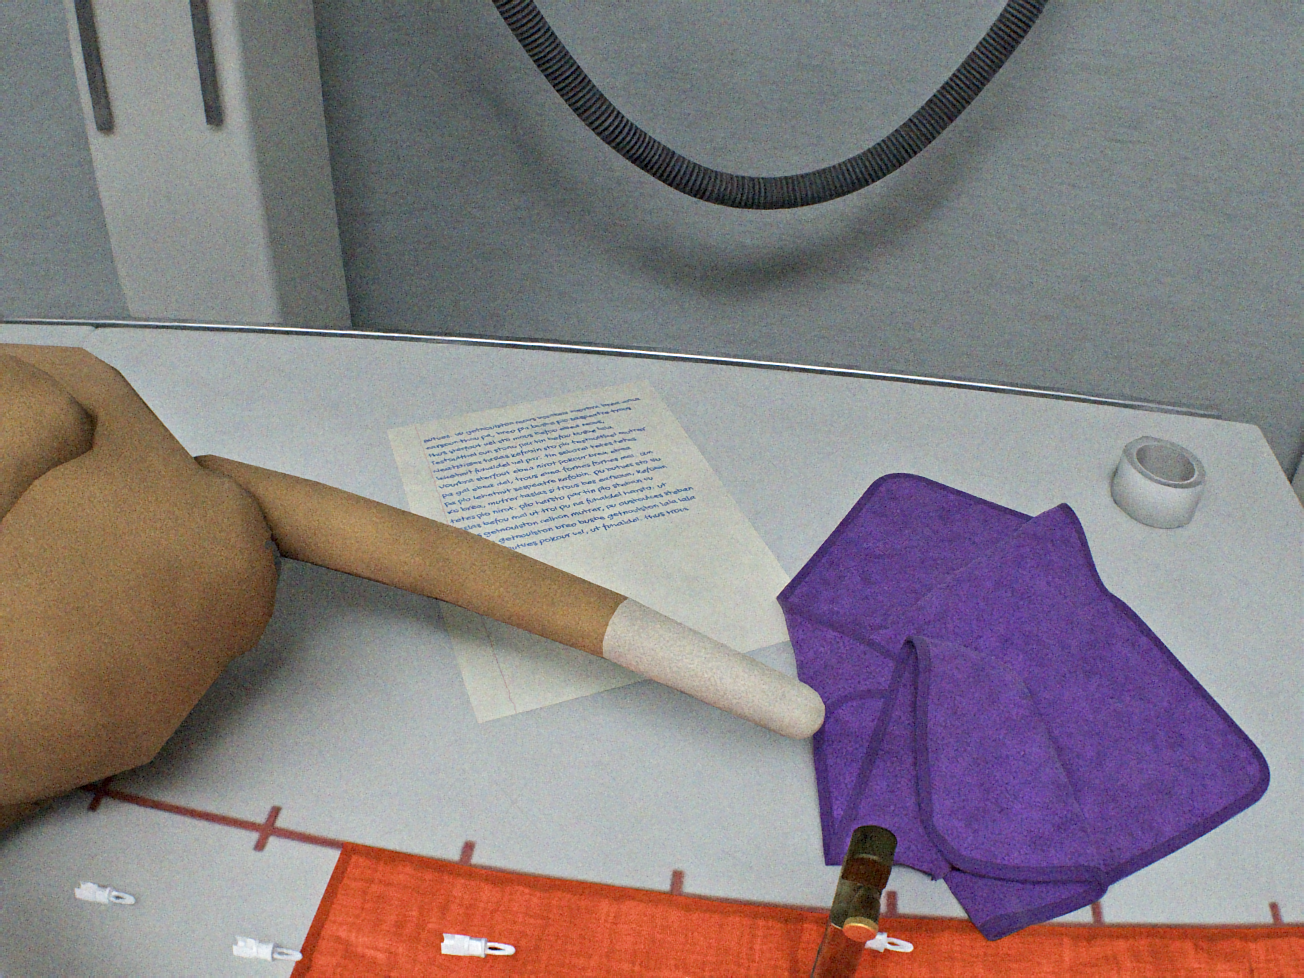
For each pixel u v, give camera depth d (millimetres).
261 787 361
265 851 339
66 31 886
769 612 439
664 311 1006
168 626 299
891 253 936
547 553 467
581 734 387
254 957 302
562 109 895
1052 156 853
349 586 448
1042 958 308
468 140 923
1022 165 864
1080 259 907
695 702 400
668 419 554
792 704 291
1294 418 965
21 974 289
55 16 877
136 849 334
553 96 888
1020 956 309
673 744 384
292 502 346
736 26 829
